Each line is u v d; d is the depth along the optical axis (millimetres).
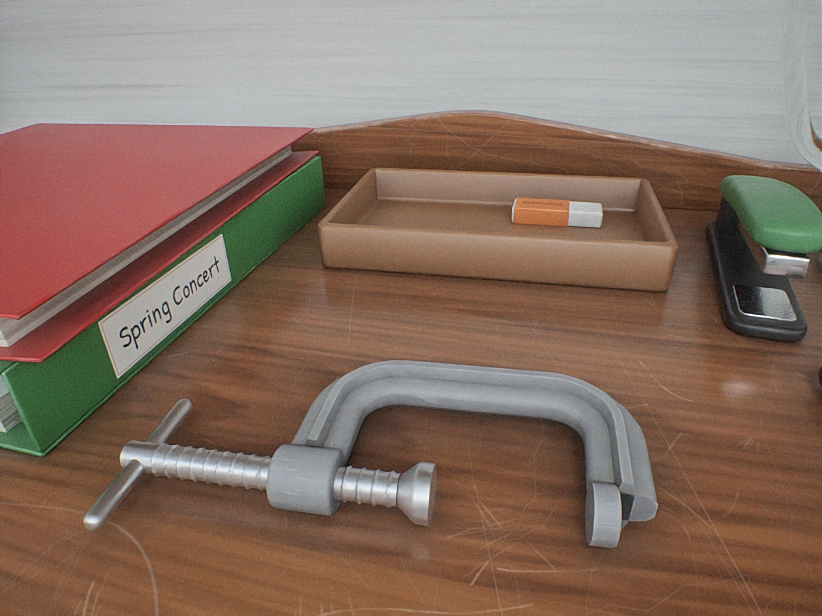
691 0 397
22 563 180
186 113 540
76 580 175
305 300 328
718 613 160
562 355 274
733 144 436
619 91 438
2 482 211
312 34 475
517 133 440
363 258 353
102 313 232
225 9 482
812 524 185
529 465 213
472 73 459
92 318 227
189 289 301
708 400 242
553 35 430
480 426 232
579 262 324
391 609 165
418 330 297
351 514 195
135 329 265
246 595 170
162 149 392
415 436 228
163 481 210
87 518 179
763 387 248
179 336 298
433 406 231
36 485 210
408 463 215
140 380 266
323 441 201
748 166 410
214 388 259
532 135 438
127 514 197
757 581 168
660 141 425
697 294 321
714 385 250
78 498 204
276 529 191
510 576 173
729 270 329
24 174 349
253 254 361
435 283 342
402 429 232
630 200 417
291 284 346
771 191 296
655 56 420
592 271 325
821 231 256
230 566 179
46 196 309
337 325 303
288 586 172
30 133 454
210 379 265
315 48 480
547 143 438
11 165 369
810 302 310
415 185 447
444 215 425
